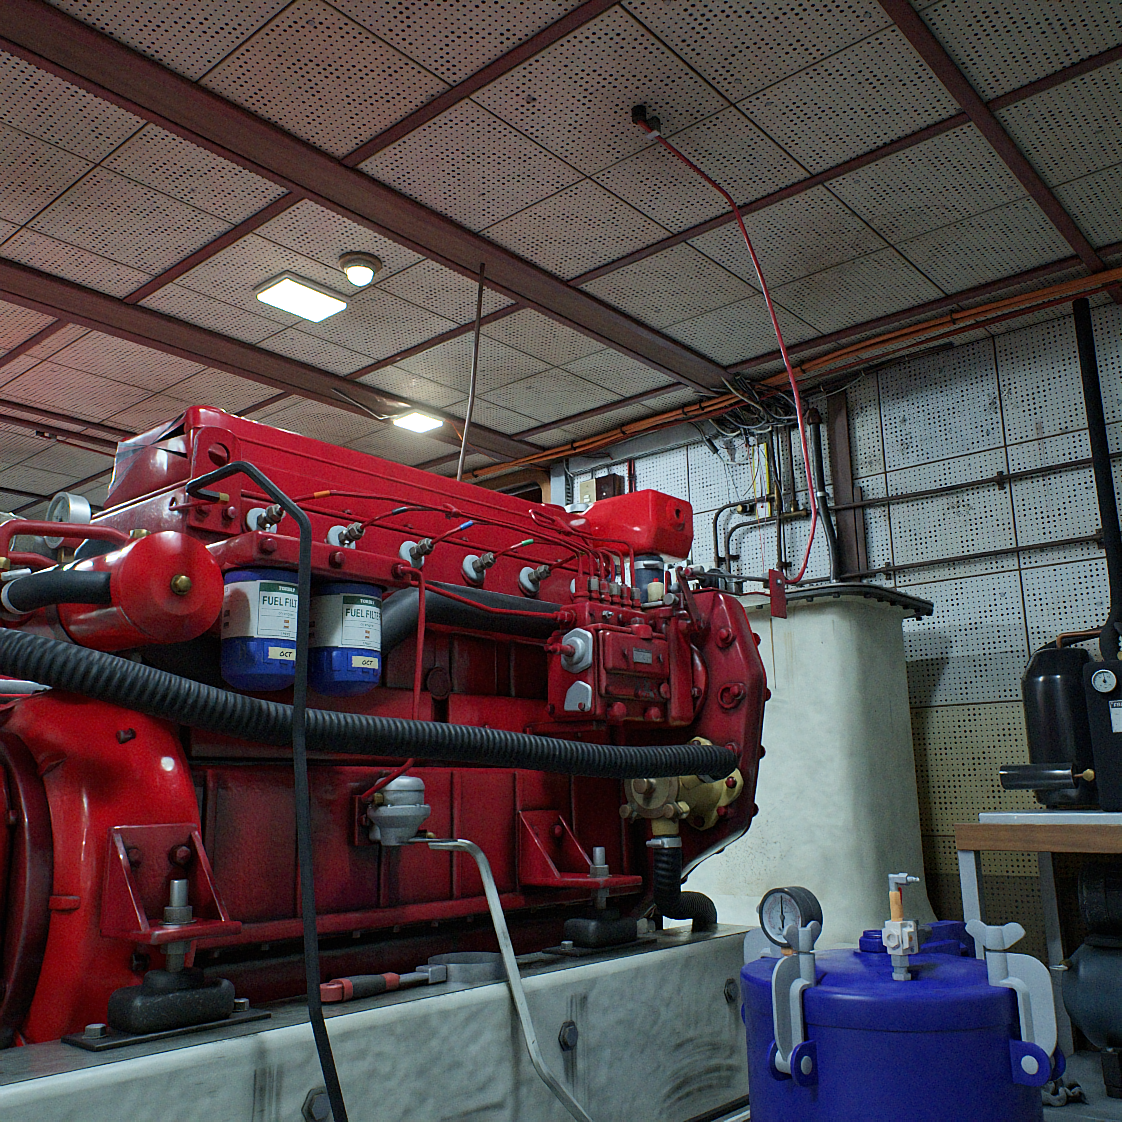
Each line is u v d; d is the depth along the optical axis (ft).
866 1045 3.317
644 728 5.376
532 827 4.860
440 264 7.222
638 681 5.047
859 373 9.242
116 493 4.495
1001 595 8.154
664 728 5.479
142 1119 2.733
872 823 7.057
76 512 3.946
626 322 8.060
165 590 3.358
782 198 6.446
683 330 8.323
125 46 5.068
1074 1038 7.089
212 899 3.278
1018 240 7.039
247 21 4.939
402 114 5.631
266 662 3.629
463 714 4.852
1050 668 6.904
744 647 5.328
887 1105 3.264
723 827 5.204
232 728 3.233
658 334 8.310
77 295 7.477
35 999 3.246
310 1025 3.174
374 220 6.612
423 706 4.675
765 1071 3.569
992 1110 3.273
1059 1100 5.865
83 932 3.232
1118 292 7.712
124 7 4.839
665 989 4.463
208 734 3.864
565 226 6.770
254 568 3.713
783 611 5.809
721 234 6.898
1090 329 7.710
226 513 4.078
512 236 6.881
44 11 4.793
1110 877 6.323
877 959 3.706
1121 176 6.312
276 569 3.735
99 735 3.549
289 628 3.704
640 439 10.593
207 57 5.174
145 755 3.521
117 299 7.611
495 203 6.494
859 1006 3.337
